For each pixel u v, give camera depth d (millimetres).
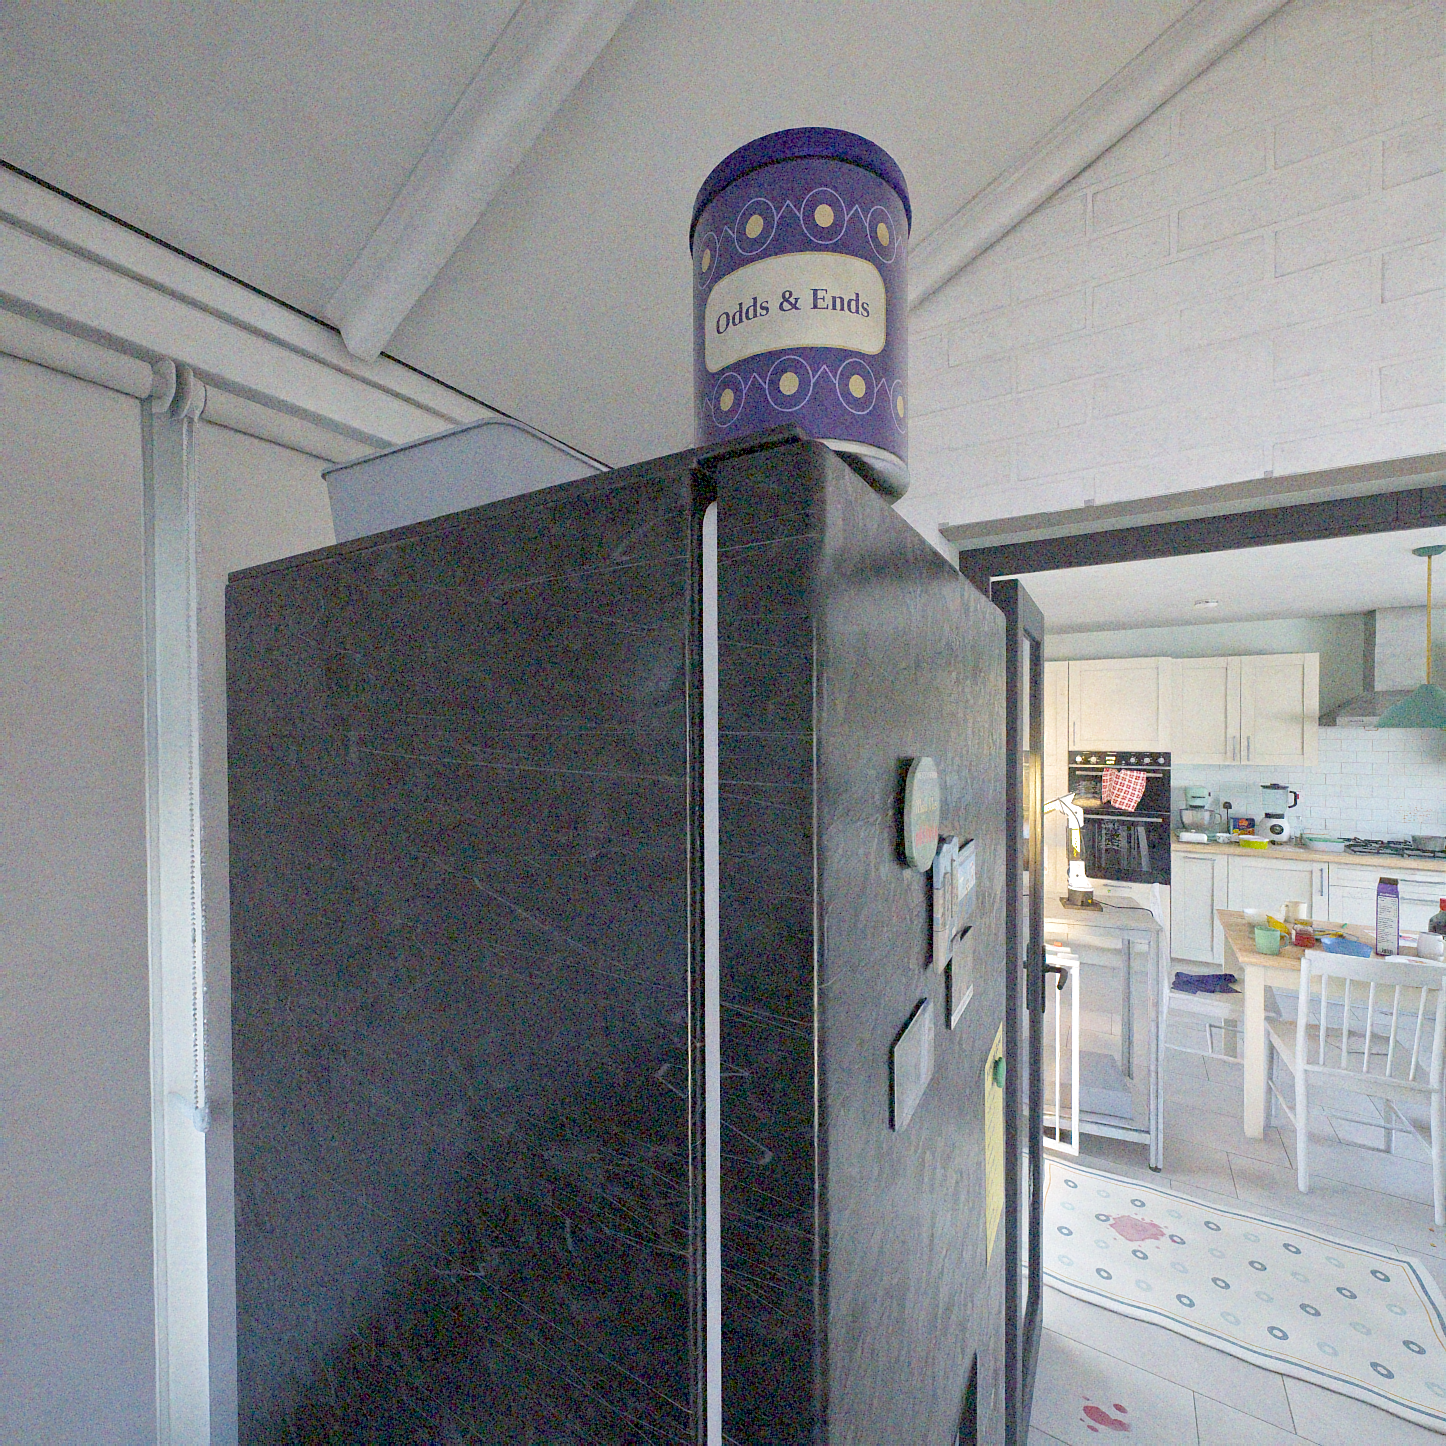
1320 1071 2371
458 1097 423
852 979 323
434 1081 436
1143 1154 2586
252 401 811
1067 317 1073
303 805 517
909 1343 413
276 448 830
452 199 739
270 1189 554
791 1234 301
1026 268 1104
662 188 871
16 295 618
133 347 696
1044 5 845
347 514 628
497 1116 404
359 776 476
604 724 355
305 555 516
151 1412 725
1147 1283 1983
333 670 492
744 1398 315
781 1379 305
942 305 1175
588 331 1030
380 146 714
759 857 307
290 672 525
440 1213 435
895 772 384
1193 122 984
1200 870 4263
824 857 295
